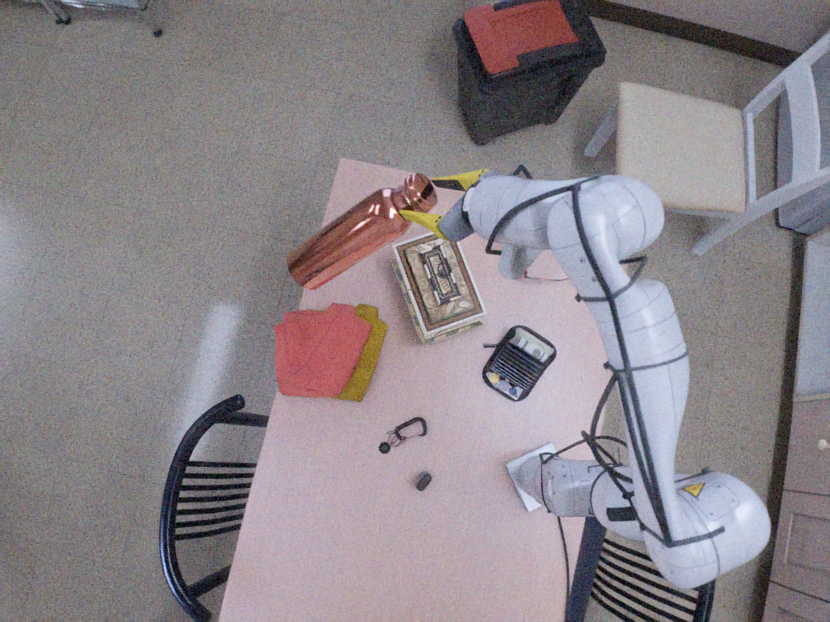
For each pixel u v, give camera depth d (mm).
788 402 2020
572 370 1313
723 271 2114
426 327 1214
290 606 1213
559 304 1342
